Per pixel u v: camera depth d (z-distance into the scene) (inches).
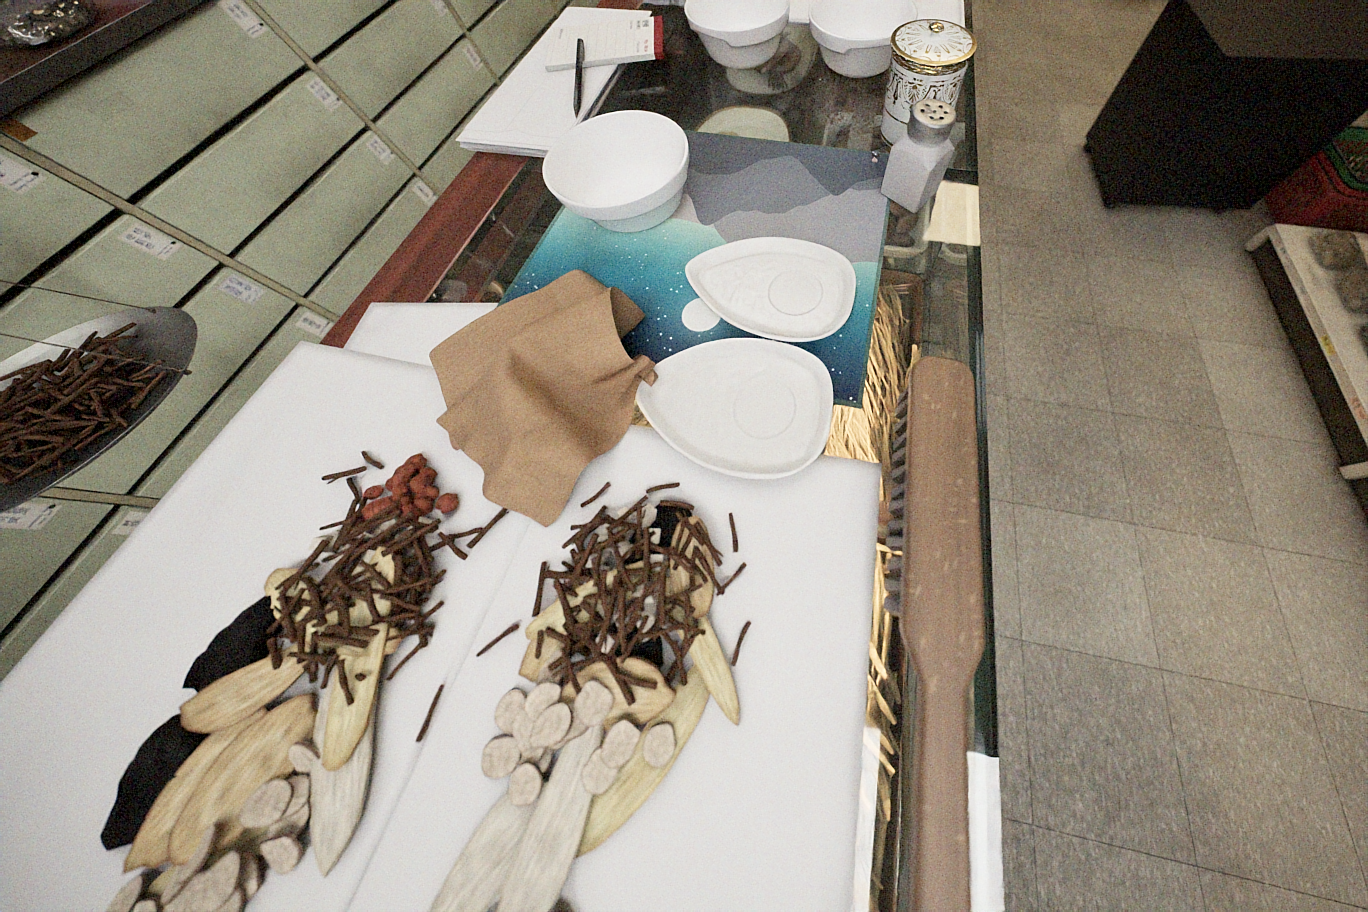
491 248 18.76
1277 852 33.70
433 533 12.17
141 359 15.26
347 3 45.24
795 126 41.89
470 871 8.86
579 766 9.51
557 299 14.84
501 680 10.51
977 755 36.80
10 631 31.42
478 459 12.83
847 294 15.41
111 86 32.08
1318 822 34.45
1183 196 63.55
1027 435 50.24
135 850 8.94
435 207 18.62
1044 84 84.07
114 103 32.31
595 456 12.11
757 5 23.96
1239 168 58.80
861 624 10.93
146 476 36.83
